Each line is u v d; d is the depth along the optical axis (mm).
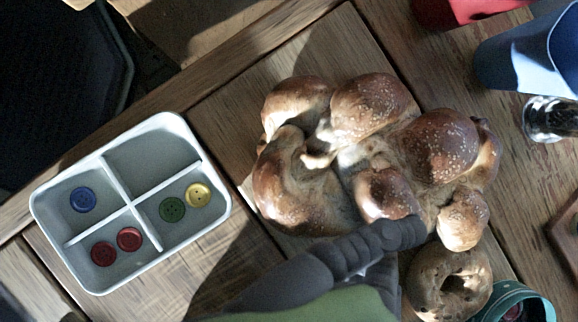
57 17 728
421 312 299
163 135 279
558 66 283
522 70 262
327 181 256
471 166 262
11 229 263
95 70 745
